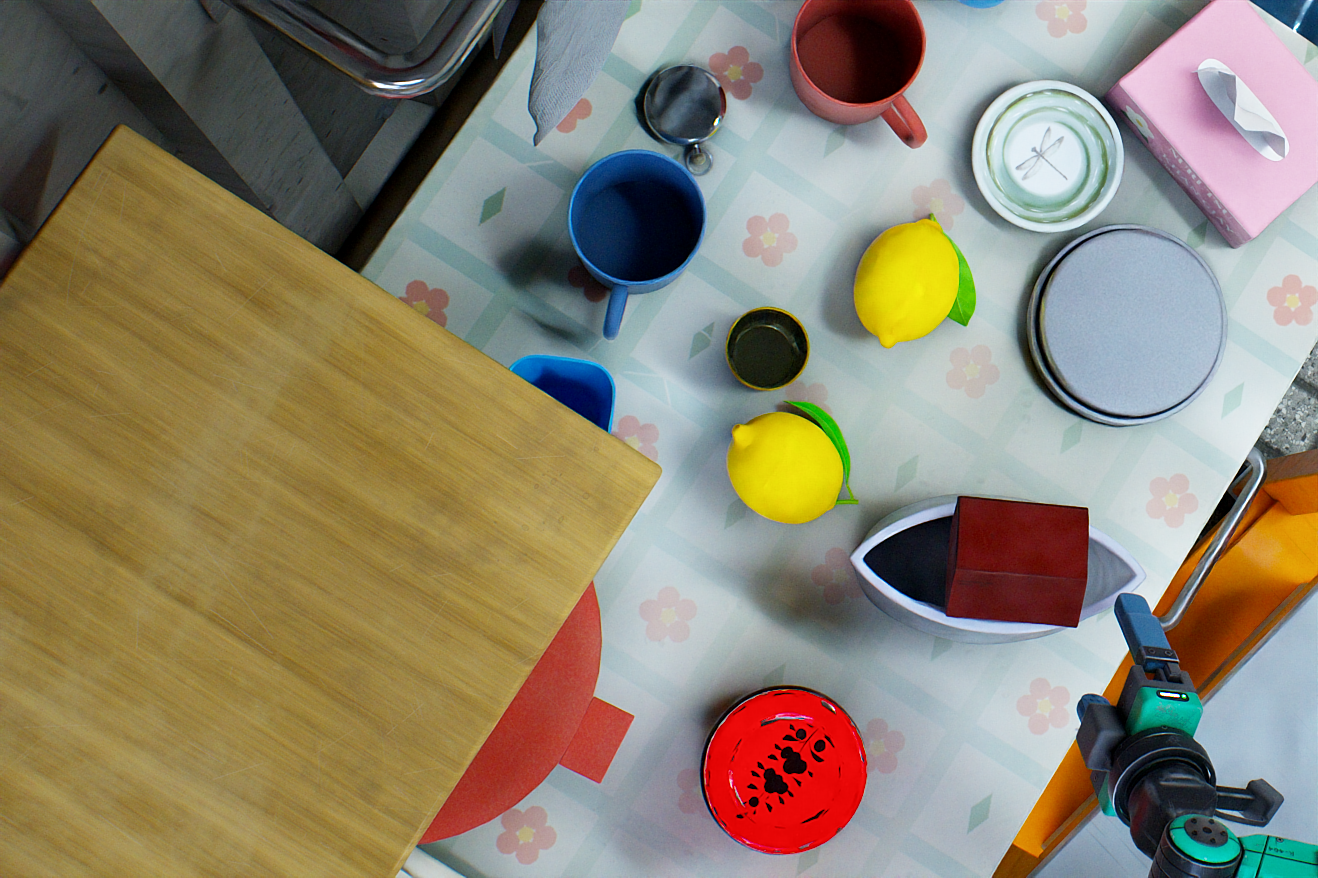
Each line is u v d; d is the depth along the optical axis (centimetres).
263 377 109.0
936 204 180.1
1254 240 184.2
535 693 154.5
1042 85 180.2
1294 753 180.8
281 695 107.5
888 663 175.5
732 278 176.7
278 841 106.8
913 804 174.6
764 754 161.3
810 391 176.8
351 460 109.2
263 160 140.7
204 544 107.7
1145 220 182.8
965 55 181.8
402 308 110.4
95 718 106.0
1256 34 179.9
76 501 106.9
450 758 108.5
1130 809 152.2
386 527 109.2
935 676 176.0
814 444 170.5
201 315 108.8
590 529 110.8
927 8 181.7
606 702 154.9
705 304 176.1
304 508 108.6
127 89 117.1
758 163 178.0
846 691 174.7
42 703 105.7
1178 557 180.3
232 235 109.4
